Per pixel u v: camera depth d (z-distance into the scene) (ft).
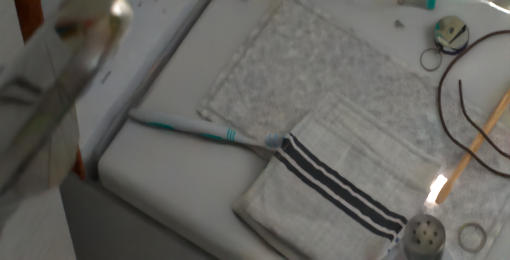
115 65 4.268
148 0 4.399
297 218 3.998
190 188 4.084
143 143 4.178
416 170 4.119
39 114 1.154
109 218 4.297
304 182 4.066
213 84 4.313
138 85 4.370
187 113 4.256
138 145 4.173
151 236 4.204
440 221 3.666
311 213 4.011
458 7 4.576
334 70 4.368
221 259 4.041
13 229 2.565
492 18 4.552
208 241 4.015
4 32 2.313
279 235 3.937
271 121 4.233
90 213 4.356
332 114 4.232
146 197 4.077
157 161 4.139
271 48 4.414
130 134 4.197
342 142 4.159
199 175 4.115
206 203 4.054
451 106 4.299
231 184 4.100
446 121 4.262
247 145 4.179
